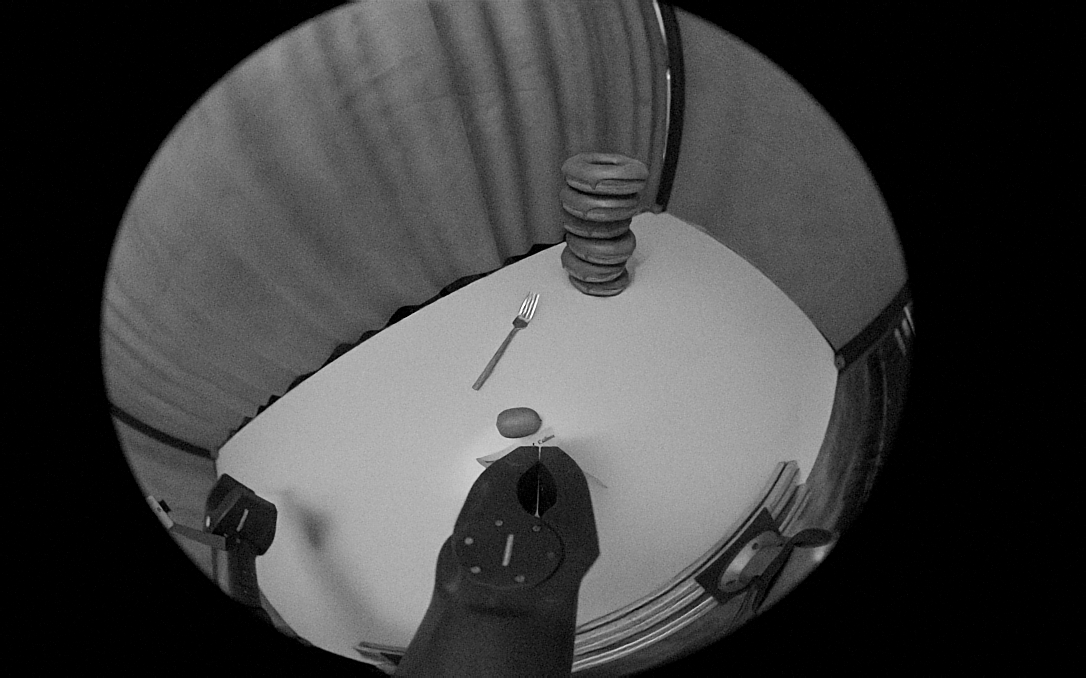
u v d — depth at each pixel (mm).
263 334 238
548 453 140
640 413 248
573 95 196
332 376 345
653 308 334
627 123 272
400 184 240
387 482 234
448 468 243
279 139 90
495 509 84
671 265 387
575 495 90
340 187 188
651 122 268
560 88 184
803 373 192
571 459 128
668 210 511
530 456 137
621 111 246
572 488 96
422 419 285
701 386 248
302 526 171
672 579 89
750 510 110
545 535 65
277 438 276
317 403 316
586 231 263
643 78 160
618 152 344
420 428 278
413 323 386
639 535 155
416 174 240
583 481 100
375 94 112
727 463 175
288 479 226
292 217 173
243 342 227
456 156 230
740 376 238
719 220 392
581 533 64
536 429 236
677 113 225
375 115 139
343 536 174
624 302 349
